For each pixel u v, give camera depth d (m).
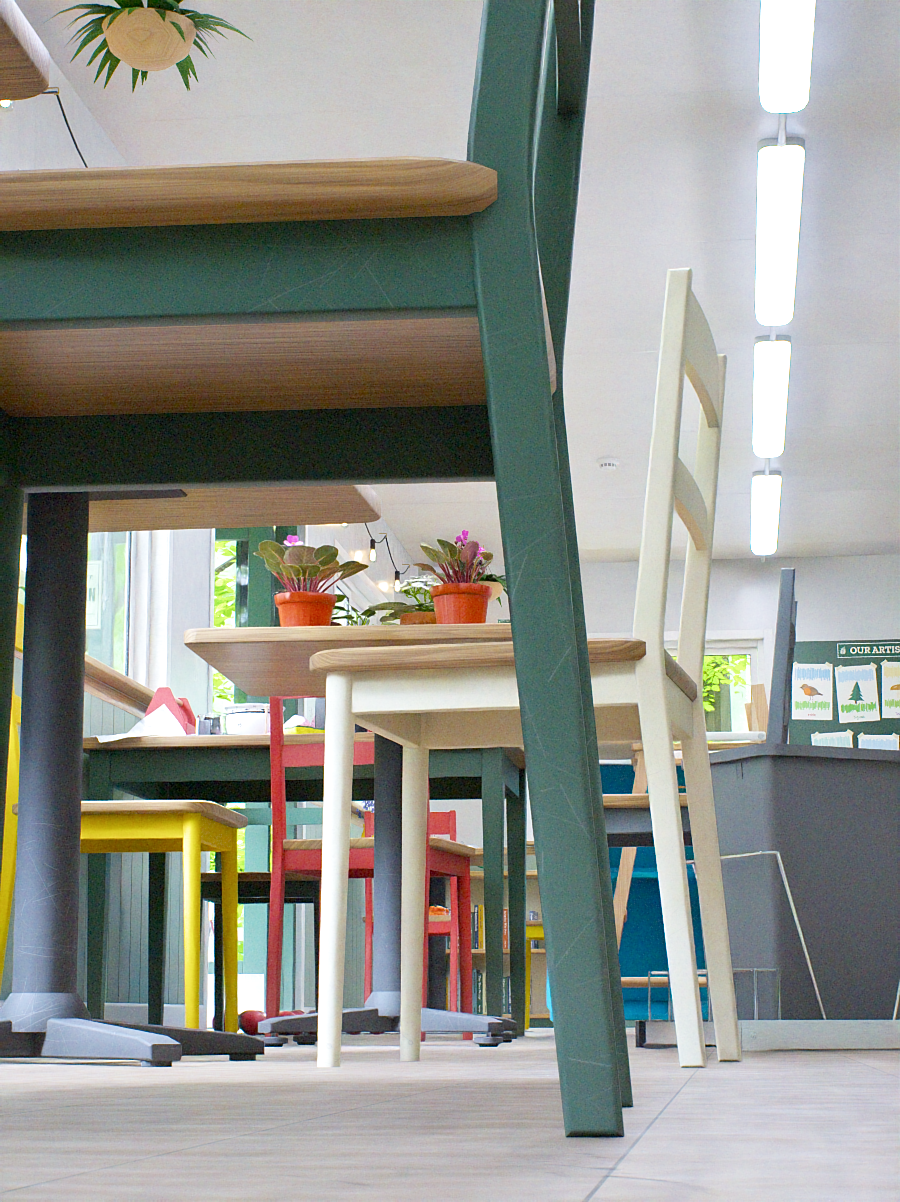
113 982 6.204
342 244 1.097
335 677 2.533
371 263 1.094
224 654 4.272
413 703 2.515
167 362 1.339
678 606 12.275
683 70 5.947
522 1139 0.995
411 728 2.813
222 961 6.735
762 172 6.487
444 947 9.819
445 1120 1.181
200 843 4.280
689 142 6.437
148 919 6.300
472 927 11.924
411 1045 2.802
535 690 1.046
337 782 2.510
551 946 1.025
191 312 1.098
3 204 1.092
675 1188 0.708
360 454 1.434
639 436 9.695
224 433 1.445
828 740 12.042
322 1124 1.140
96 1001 5.672
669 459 2.493
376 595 10.959
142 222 1.103
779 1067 2.392
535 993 11.984
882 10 5.596
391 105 6.170
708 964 2.730
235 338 1.292
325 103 6.156
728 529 11.550
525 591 1.055
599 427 9.545
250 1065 2.564
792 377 8.806
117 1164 0.832
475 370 1.357
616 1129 1.009
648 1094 1.569
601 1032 1.016
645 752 2.444
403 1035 2.807
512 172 1.092
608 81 6.016
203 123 6.291
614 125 6.313
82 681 2.794
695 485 2.674
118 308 1.102
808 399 9.121
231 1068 2.414
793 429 9.586
